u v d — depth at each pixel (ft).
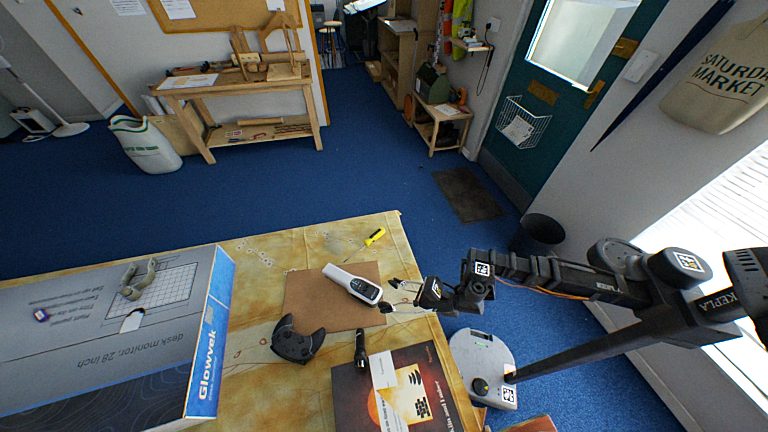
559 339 4.659
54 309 2.092
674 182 3.438
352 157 8.595
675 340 1.563
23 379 1.751
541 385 4.159
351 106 11.348
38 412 1.628
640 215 3.910
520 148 5.817
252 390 2.090
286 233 3.230
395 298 2.662
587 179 4.642
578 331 4.762
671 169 3.444
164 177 7.716
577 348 2.388
